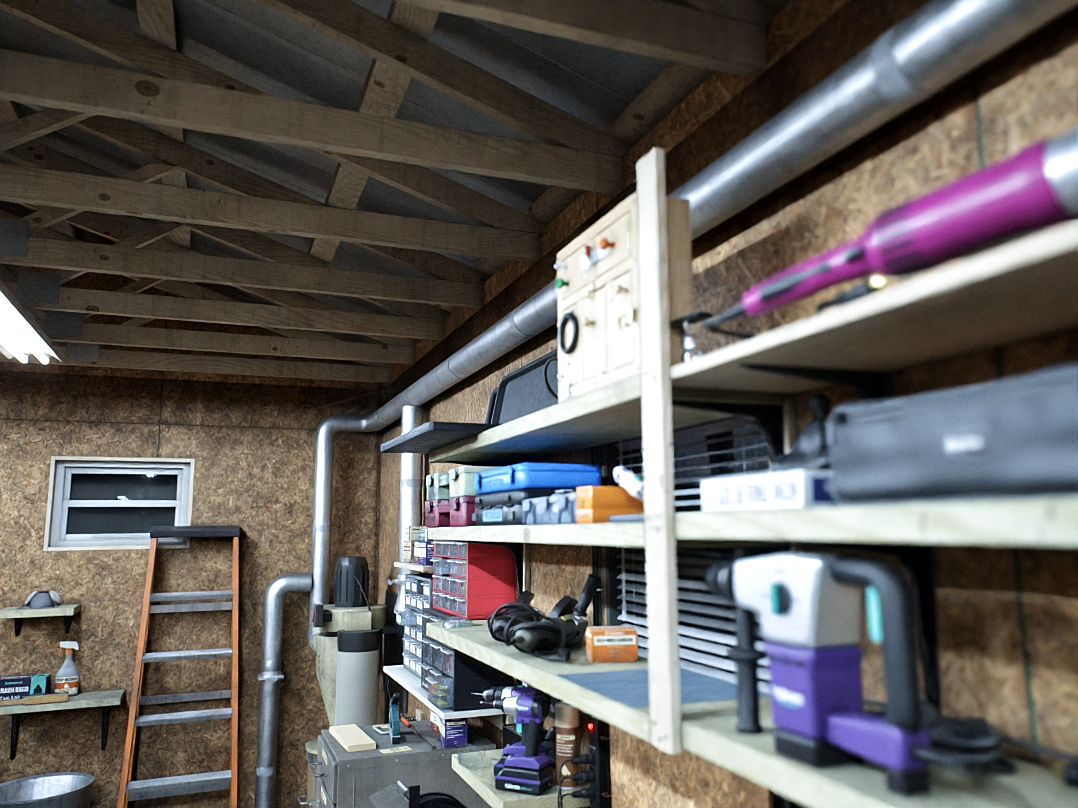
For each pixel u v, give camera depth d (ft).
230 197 7.962
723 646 5.694
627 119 6.984
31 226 9.138
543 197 8.758
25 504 14.829
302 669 16.060
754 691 3.896
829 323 3.260
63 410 15.233
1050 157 2.559
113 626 15.047
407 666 11.636
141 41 7.874
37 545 14.808
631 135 7.144
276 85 8.278
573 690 5.200
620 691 4.975
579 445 7.221
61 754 14.524
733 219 5.601
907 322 3.208
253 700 15.686
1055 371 2.498
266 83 8.306
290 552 16.268
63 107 5.783
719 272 5.727
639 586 6.798
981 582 3.689
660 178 4.525
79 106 5.768
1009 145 3.666
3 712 13.660
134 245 11.346
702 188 5.189
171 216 7.753
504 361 9.974
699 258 5.977
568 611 7.173
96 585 15.040
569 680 5.345
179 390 15.961
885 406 3.024
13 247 9.047
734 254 5.570
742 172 4.830
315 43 7.435
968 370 3.800
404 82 7.365
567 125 7.073
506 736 8.190
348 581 14.678
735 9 5.313
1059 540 2.350
